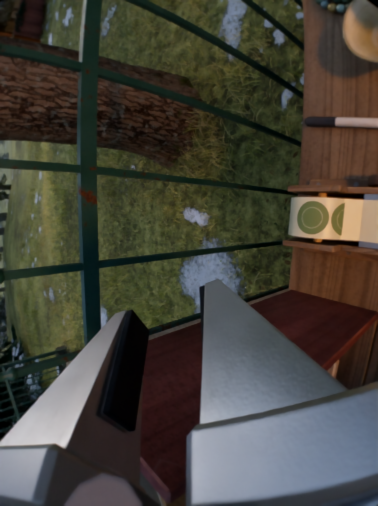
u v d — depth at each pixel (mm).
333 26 371
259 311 378
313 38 400
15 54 385
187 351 267
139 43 2219
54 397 60
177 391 207
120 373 66
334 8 350
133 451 62
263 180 1451
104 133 1558
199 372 233
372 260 373
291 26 1214
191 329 316
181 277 2056
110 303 3003
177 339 291
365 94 358
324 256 437
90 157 498
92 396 57
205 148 1630
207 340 56
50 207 4753
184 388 211
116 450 57
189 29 598
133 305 2603
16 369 473
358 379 407
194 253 718
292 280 485
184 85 1747
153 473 137
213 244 1794
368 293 389
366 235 321
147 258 622
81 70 458
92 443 51
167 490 127
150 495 235
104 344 71
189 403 194
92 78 472
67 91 1297
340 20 360
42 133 1393
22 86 1158
